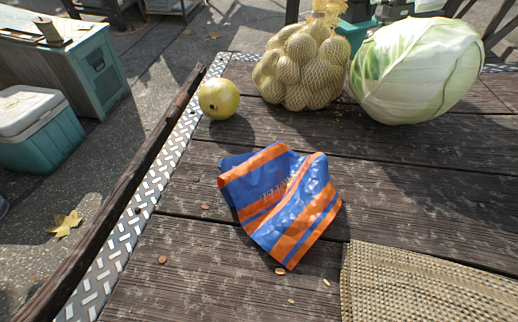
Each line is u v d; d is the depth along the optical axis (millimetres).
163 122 645
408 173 458
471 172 459
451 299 308
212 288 334
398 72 422
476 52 419
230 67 725
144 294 330
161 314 315
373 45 461
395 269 328
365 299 305
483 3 3224
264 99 589
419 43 414
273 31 2985
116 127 1851
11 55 1612
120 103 2045
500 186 439
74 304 325
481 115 563
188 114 581
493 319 301
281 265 352
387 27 476
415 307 301
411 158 482
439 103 435
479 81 649
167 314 315
